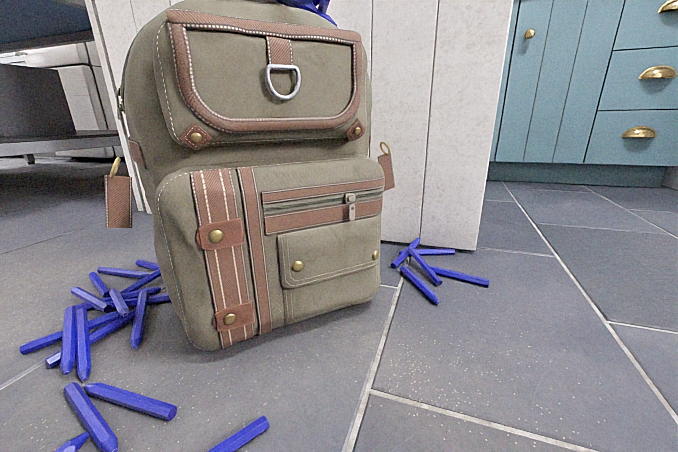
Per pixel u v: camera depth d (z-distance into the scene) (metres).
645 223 0.822
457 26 0.533
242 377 0.355
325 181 0.370
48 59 1.975
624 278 0.552
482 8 0.513
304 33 0.318
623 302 0.482
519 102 1.211
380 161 0.470
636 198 1.061
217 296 0.347
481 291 0.519
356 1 0.571
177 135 0.298
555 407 0.312
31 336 0.428
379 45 0.583
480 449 0.275
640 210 0.937
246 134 0.326
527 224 0.829
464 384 0.341
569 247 0.684
